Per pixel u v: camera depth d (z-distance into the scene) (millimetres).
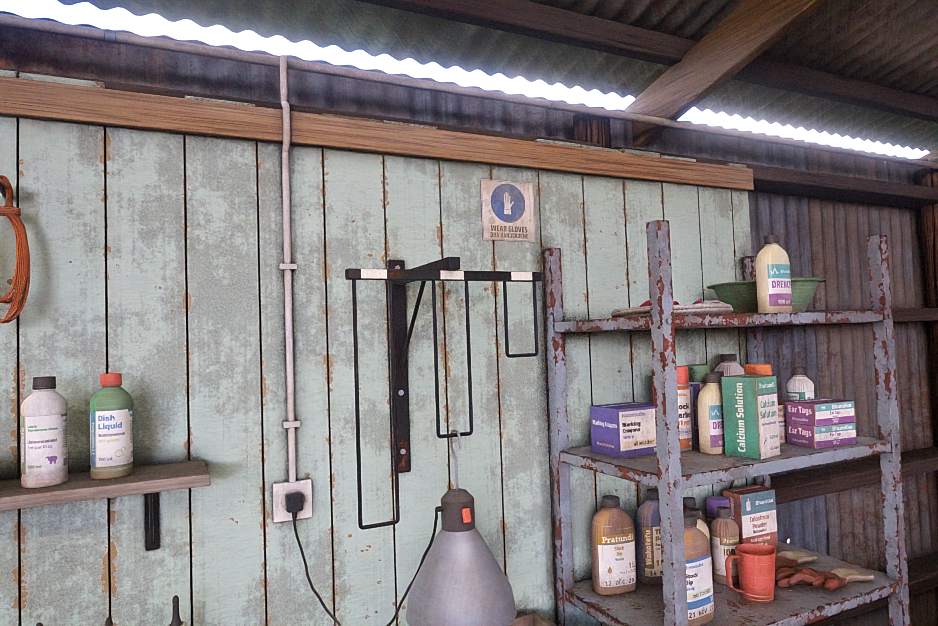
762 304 1566
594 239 1822
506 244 1693
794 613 1479
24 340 1215
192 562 1321
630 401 1847
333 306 1481
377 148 1525
